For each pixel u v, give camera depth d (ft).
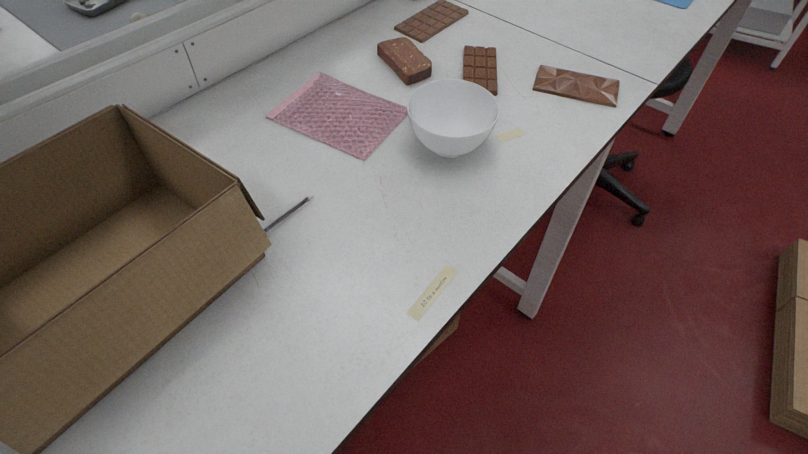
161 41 2.544
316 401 1.741
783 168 6.865
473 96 2.569
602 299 5.474
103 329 1.511
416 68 2.908
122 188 2.206
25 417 1.407
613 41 3.278
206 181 1.936
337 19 3.374
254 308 1.965
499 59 3.117
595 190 6.520
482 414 4.653
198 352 1.845
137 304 1.572
